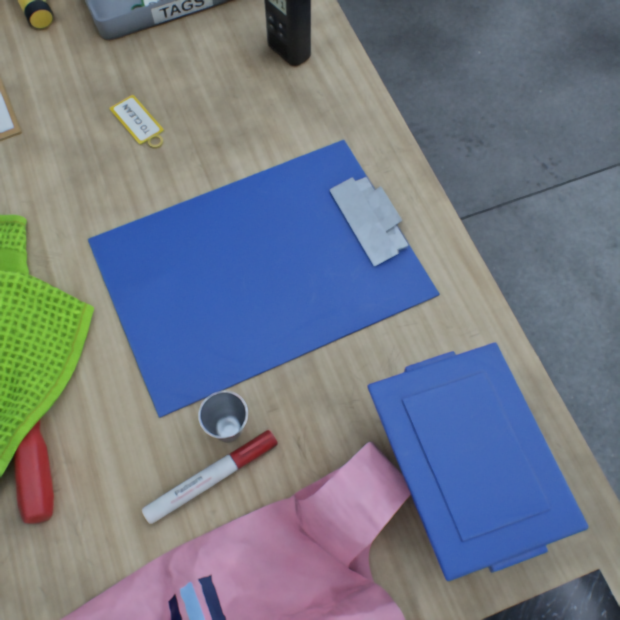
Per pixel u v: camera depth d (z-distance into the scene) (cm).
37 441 68.7
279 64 90.6
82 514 67.8
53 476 69.4
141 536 66.9
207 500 68.2
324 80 89.4
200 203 81.8
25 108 88.2
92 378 73.5
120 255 79.1
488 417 63.2
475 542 59.0
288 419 71.4
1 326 72.3
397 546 66.3
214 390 72.5
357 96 88.3
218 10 94.6
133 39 92.7
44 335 74.1
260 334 75.0
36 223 81.3
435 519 59.8
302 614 61.6
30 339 73.3
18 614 64.3
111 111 87.7
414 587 64.8
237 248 79.3
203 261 78.6
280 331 75.1
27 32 93.4
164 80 89.8
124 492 68.7
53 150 85.5
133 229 80.5
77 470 69.6
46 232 80.8
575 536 66.4
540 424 70.9
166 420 71.5
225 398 68.5
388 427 63.1
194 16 94.2
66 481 69.2
